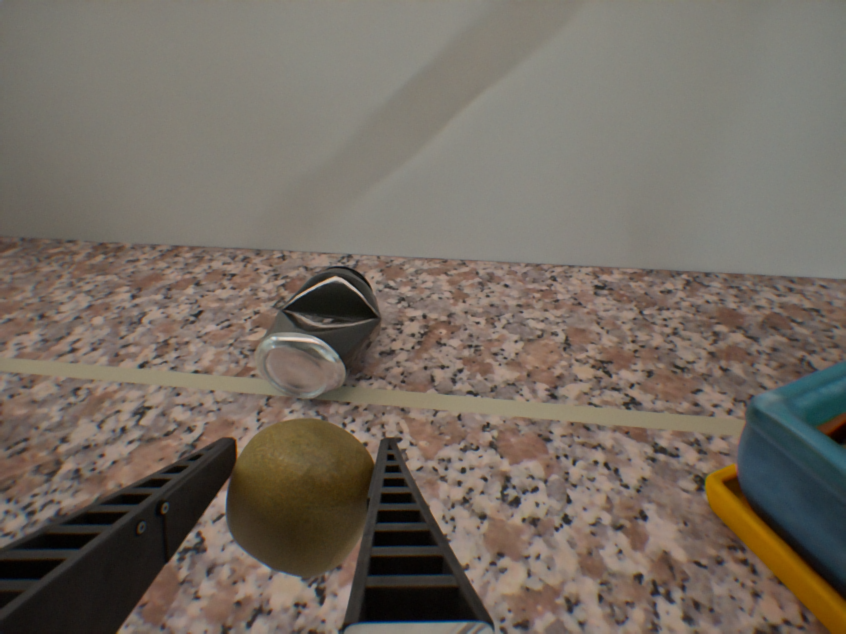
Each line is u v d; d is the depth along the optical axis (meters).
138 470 0.294
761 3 0.359
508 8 0.380
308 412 0.334
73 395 0.349
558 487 0.282
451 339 0.404
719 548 0.250
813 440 0.201
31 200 0.546
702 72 0.390
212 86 0.444
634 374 0.365
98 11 0.417
